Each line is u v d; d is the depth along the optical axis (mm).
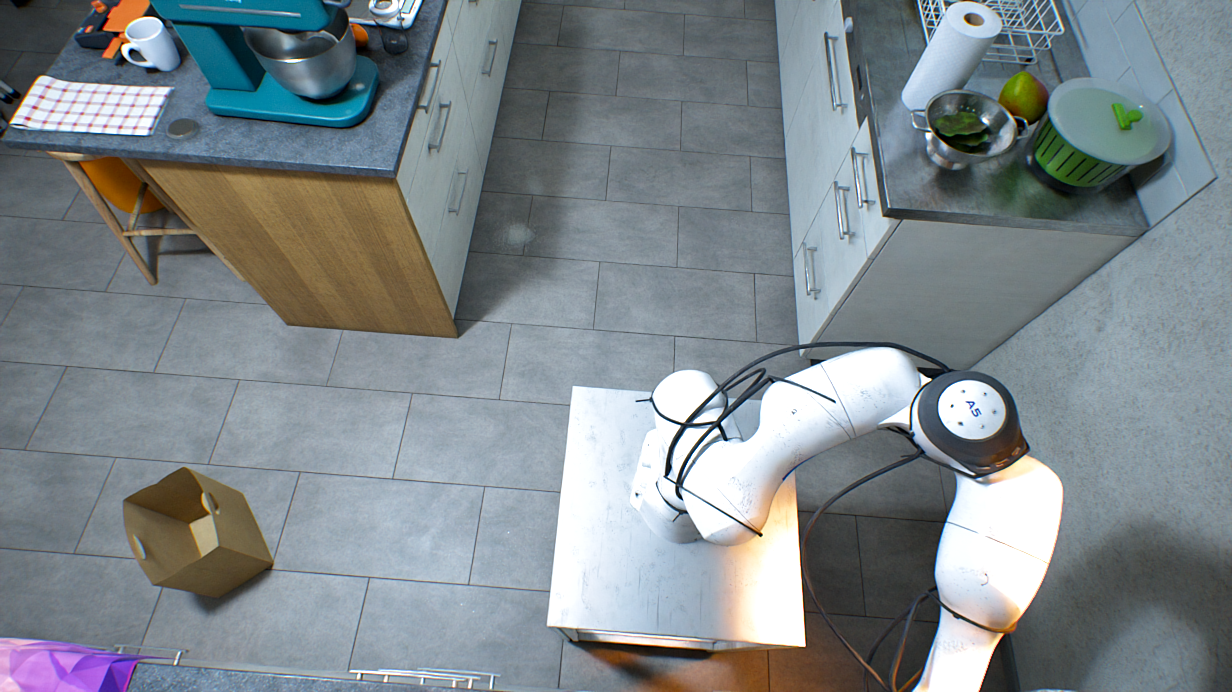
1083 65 1707
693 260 2475
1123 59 1581
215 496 1758
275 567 1919
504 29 2666
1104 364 1576
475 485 2052
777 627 1114
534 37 3030
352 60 1456
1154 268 1450
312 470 2056
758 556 1167
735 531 826
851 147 1832
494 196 2588
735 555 1167
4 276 2347
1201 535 1287
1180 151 1396
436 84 1815
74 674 988
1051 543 725
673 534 1146
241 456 2070
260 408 2146
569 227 2529
